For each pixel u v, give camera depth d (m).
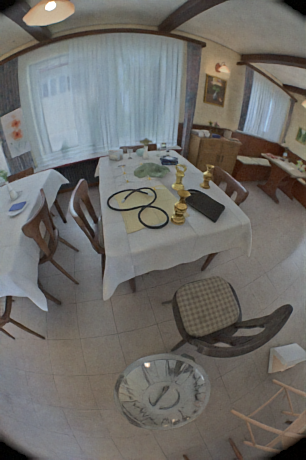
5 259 0.563
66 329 0.940
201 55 1.153
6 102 0.818
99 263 1.423
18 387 0.390
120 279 0.754
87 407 0.469
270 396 0.376
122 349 0.882
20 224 0.750
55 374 0.630
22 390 0.385
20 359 0.617
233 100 1.813
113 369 0.757
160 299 1.191
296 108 1.715
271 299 1.090
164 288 1.263
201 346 0.345
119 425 0.377
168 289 1.256
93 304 1.131
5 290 0.574
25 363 0.609
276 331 0.324
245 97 1.620
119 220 0.782
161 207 0.860
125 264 0.680
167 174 1.157
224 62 1.144
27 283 0.599
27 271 0.654
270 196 2.400
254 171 2.600
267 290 1.167
